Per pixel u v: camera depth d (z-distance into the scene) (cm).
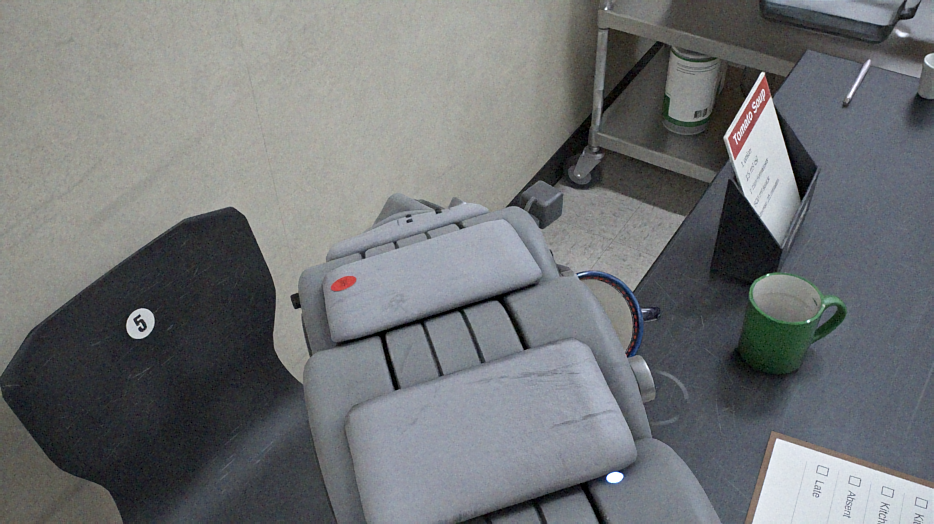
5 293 114.2
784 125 123.3
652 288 120.9
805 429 104.9
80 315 117.6
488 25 190.1
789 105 146.5
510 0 194.0
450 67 183.6
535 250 34.5
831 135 140.9
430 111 183.3
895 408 106.3
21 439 125.1
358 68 158.1
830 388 108.7
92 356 119.7
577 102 244.7
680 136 232.1
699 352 113.3
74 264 121.7
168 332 127.9
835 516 96.9
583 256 231.6
